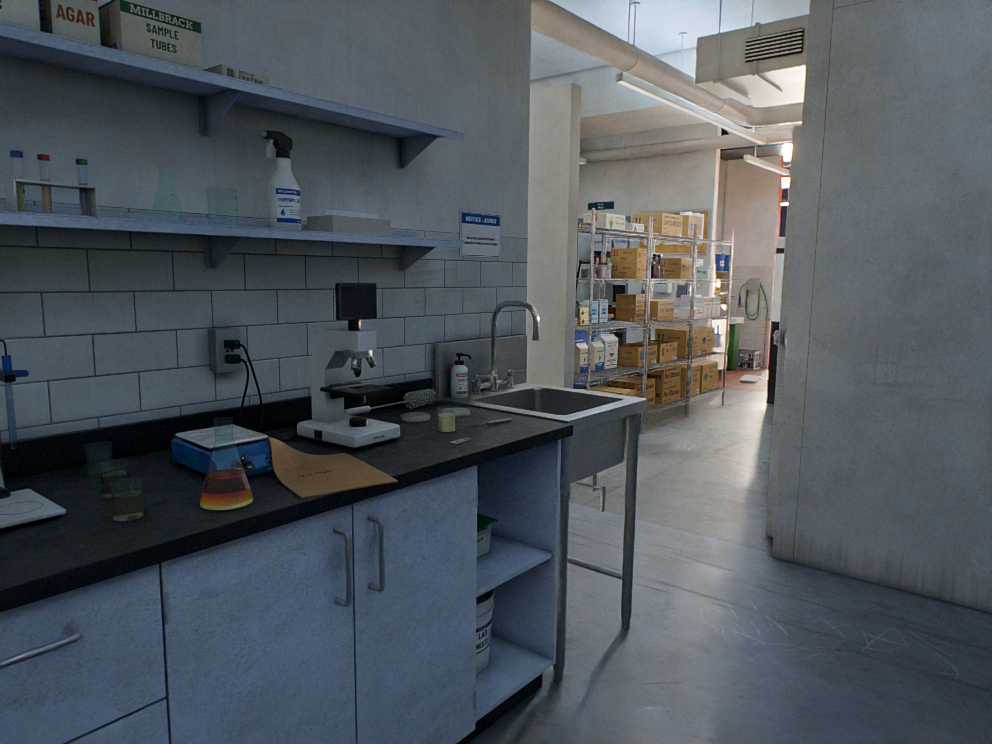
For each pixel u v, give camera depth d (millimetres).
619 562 3326
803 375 3238
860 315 3062
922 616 2832
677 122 6965
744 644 2600
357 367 1821
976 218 2765
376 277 2310
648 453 5361
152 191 1730
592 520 3888
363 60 2186
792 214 3403
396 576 1643
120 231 1681
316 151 2085
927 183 2857
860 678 2389
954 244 2820
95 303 1653
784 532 3364
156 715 1220
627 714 2178
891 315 2986
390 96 2283
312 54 2043
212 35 1809
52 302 1583
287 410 2046
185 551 1211
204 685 1286
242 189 1914
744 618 2797
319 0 2044
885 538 3086
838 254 3094
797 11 5182
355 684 1579
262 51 1921
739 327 10064
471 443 1885
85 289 1634
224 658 1312
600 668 2430
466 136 2578
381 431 1846
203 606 1269
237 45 1864
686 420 6596
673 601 2935
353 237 1948
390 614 1640
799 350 3238
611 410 2398
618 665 2450
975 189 2758
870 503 3111
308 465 1624
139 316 1734
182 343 1825
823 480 3228
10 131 1491
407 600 1680
